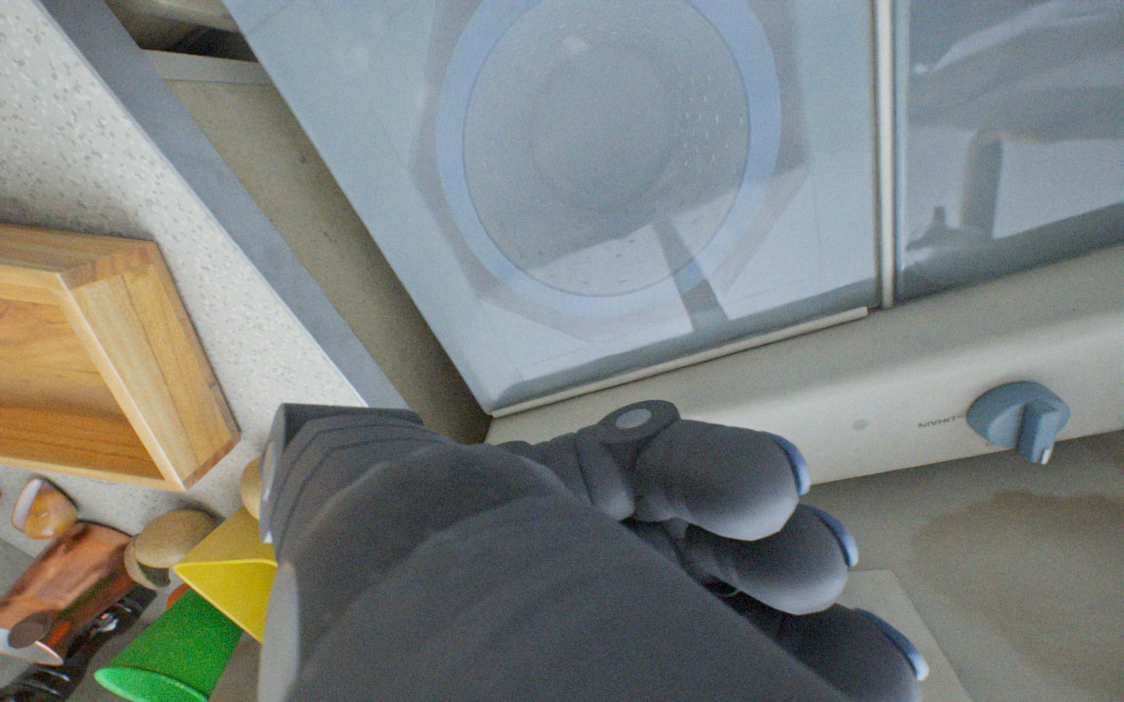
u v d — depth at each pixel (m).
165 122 0.205
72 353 0.262
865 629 0.076
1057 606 0.223
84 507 0.381
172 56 0.255
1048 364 0.224
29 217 0.225
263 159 0.297
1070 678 0.202
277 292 0.237
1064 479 0.269
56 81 0.187
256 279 0.232
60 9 0.177
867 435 0.262
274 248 0.243
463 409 0.453
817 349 0.278
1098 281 0.232
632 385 0.328
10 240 0.205
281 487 0.056
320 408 0.073
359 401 0.276
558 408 0.344
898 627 0.235
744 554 0.079
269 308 0.242
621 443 0.085
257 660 0.416
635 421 0.091
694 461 0.073
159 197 0.212
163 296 0.230
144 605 0.449
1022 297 0.244
